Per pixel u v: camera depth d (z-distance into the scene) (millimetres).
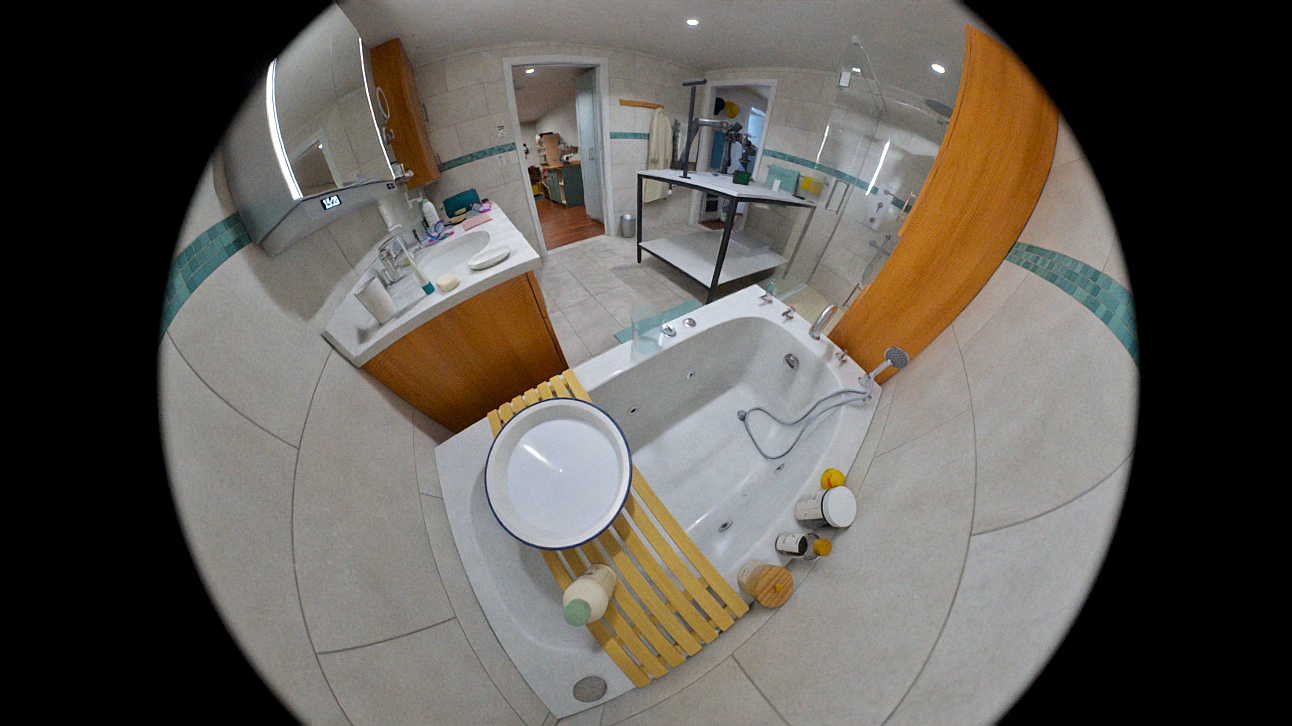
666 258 1740
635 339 753
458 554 345
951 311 359
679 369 895
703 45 715
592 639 298
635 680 212
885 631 83
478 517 428
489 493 335
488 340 533
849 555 249
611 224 2440
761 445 979
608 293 1790
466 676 118
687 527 775
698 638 276
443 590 235
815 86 732
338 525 116
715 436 1012
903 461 303
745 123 2022
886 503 268
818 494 389
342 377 234
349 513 147
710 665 211
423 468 406
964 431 174
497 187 1421
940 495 159
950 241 272
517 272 454
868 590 156
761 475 843
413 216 784
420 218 850
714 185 1017
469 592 290
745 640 233
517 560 450
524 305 539
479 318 475
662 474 908
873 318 646
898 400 495
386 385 376
